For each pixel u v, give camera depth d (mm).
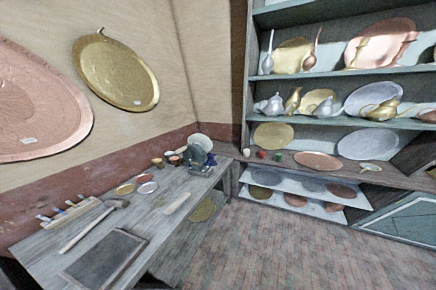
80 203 598
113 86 615
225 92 996
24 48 388
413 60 587
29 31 399
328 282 845
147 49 710
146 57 716
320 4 476
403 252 981
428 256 953
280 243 1063
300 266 924
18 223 479
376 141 840
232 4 673
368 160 924
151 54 735
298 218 1258
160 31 745
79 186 608
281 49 711
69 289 366
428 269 888
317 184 1115
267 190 1452
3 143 407
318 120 732
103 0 518
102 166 669
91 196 636
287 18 567
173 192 698
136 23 634
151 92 787
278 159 924
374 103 714
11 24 373
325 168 847
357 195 1018
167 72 855
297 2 472
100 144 636
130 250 422
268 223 1222
